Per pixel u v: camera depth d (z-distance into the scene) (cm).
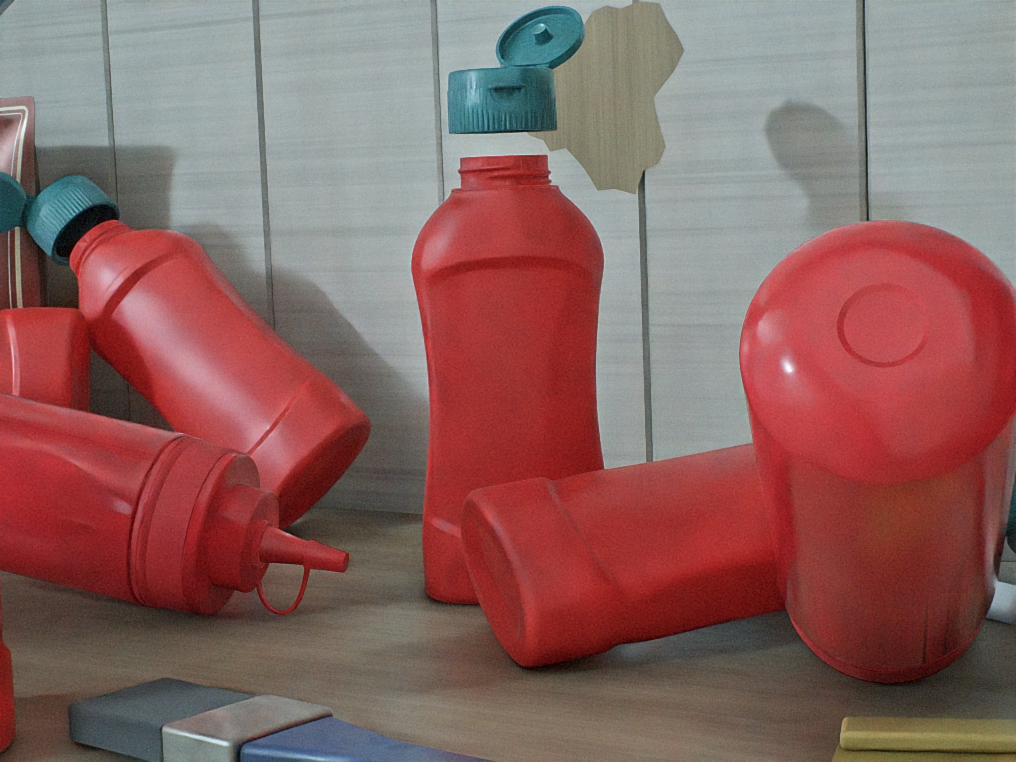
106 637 74.0
